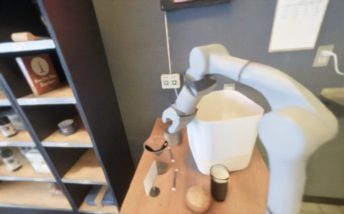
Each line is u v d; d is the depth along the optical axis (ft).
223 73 1.043
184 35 3.143
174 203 2.007
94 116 3.072
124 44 3.375
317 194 4.496
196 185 2.211
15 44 2.383
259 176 2.254
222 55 1.071
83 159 4.306
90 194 4.351
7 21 2.764
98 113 3.203
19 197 4.782
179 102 1.602
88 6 2.956
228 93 2.690
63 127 3.287
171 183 2.275
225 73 1.020
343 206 4.538
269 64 3.169
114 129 3.825
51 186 4.574
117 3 3.048
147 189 1.939
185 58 3.337
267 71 0.788
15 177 3.961
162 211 1.930
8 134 3.528
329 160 3.961
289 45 2.927
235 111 2.692
